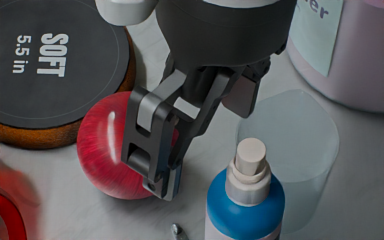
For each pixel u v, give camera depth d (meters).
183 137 0.558
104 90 0.767
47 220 0.733
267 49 0.517
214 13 0.489
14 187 0.748
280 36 0.518
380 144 0.771
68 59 0.783
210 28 0.497
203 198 0.744
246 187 0.586
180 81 0.530
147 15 0.471
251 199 0.595
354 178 0.754
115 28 0.801
